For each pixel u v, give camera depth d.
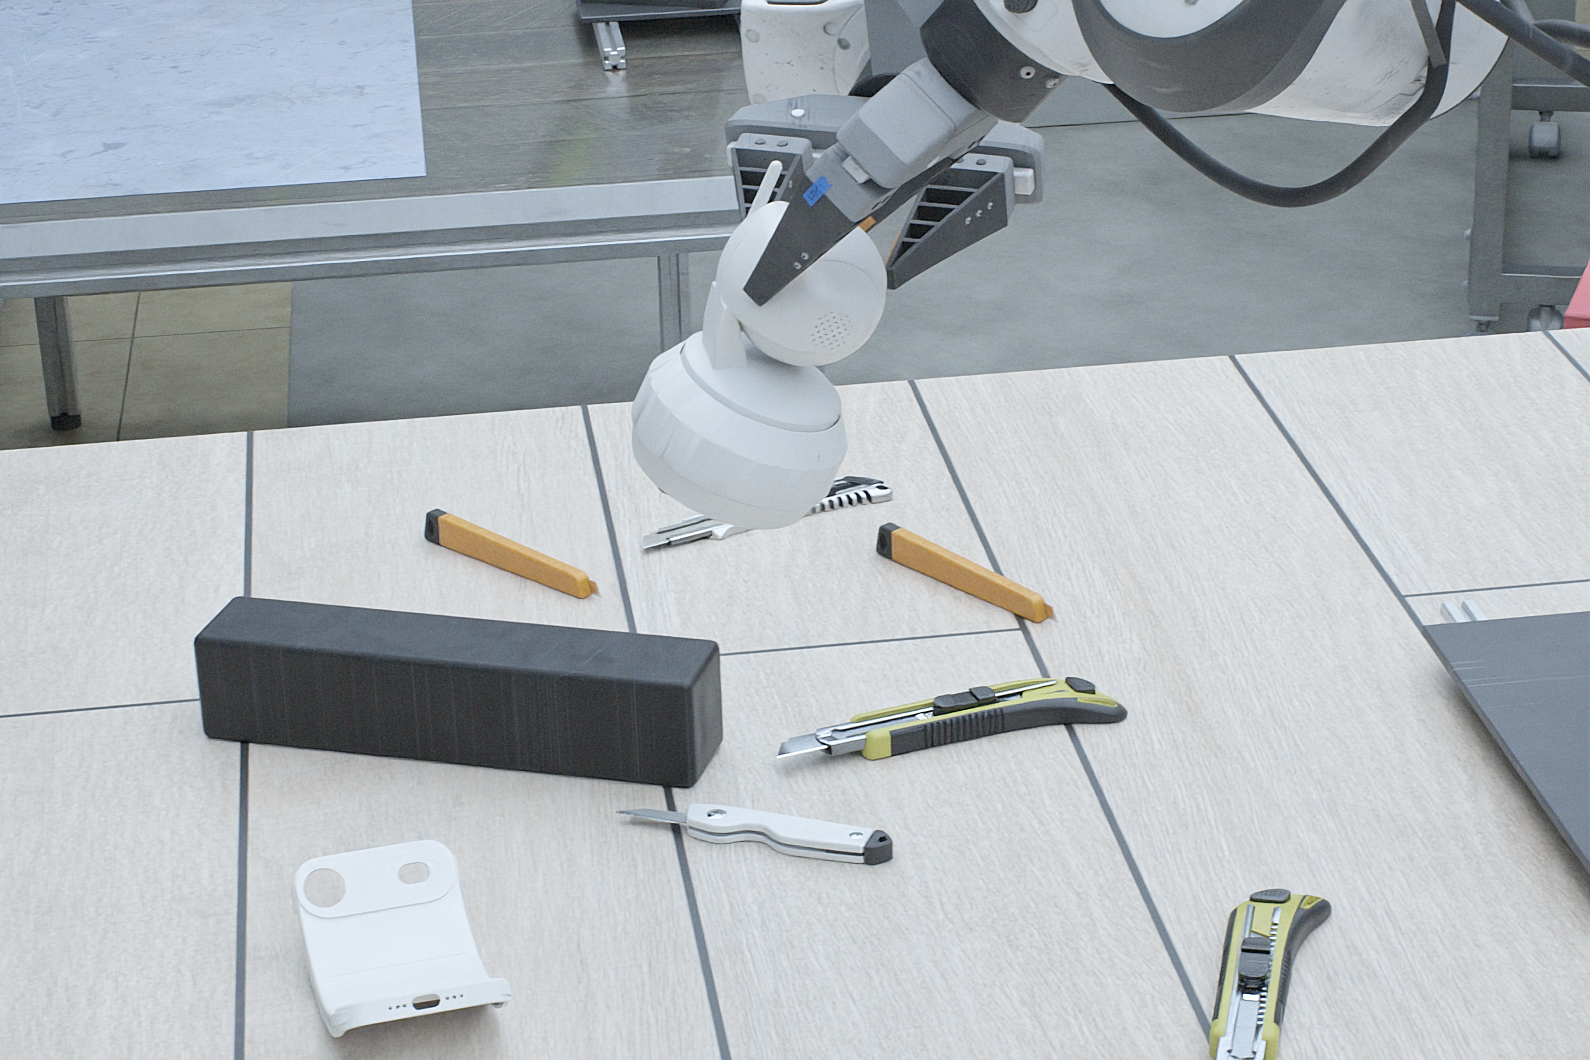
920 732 1.848
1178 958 1.653
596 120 3.096
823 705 1.905
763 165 1.468
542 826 1.789
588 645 1.840
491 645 1.843
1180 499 2.146
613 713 1.812
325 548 2.116
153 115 3.146
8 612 2.046
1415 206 5.141
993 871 1.733
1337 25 1.112
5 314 4.891
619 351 4.694
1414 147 5.395
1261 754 1.838
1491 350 2.359
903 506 2.148
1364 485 2.157
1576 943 1.655
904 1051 1.586
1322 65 1.127
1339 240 5.015
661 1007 1.626
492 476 2.211
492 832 1.785
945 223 1.413
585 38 3.337
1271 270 4.908
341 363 4.683
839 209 1.270
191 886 1.743
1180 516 2.122
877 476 2.192
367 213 2.918
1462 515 2.111
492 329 4.785
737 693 1.921
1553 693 1.835
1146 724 1.873
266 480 2.216
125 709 1.926
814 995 1.632
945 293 4.862
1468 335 4.601
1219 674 1.925
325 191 2.935
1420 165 5.314
